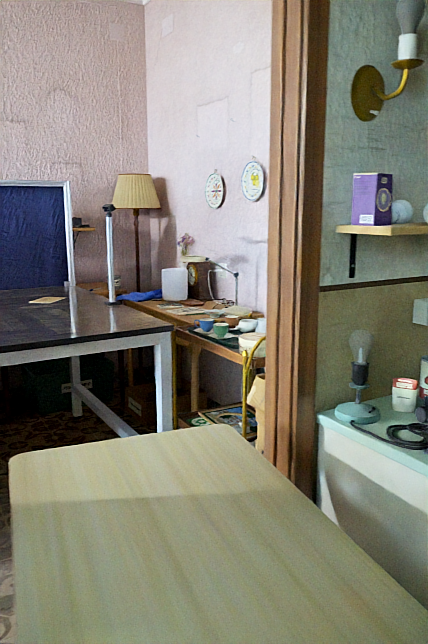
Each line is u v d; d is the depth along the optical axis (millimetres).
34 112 3455
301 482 1394
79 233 3732
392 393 1388
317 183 1252
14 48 3335
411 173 1416
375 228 1198
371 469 1242
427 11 1346
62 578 780
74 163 3633
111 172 3769
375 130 1329
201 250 3371
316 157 1237
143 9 3683
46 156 3537
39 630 685
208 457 1153
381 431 1260
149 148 3852
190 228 3462
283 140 1255
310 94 1199
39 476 1075
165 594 748
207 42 3062
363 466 1263
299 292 1283
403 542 1182
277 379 1369
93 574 789
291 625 692
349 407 1333
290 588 758
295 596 743
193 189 3376
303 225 1253
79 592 752
